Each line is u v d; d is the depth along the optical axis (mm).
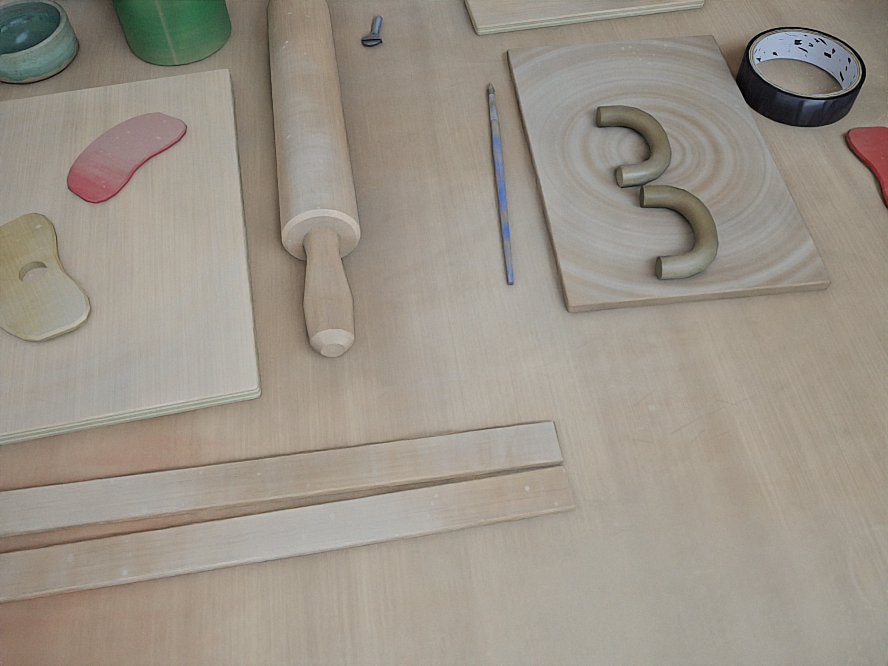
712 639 397
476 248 543
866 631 398
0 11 661
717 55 646
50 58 639
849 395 476
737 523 431
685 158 578
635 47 652
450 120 617
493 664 392
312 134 537
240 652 396
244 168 590
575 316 510
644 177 553
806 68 650
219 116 605
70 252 529
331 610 407
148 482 442
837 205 563
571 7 685
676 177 567
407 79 646
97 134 595
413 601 409
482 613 406
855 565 417
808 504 437
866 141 593
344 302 475
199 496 437
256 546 420
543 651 395
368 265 536
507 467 446
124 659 394
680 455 455
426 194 573
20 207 553
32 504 435
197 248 530
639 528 430
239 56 665
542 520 433
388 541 428
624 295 508
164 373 475
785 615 403
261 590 413
